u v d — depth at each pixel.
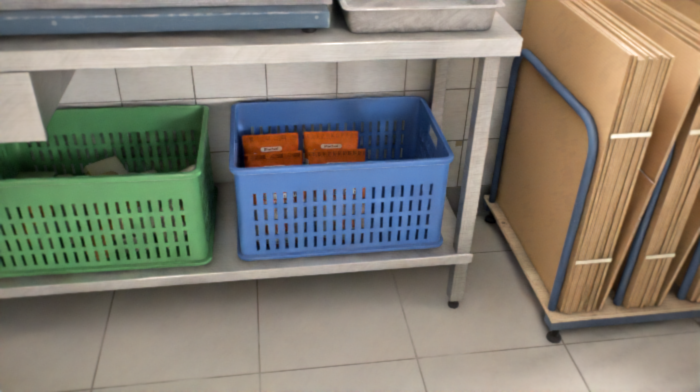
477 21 1.366
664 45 1.462
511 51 1.373
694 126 1.422
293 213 1.601
